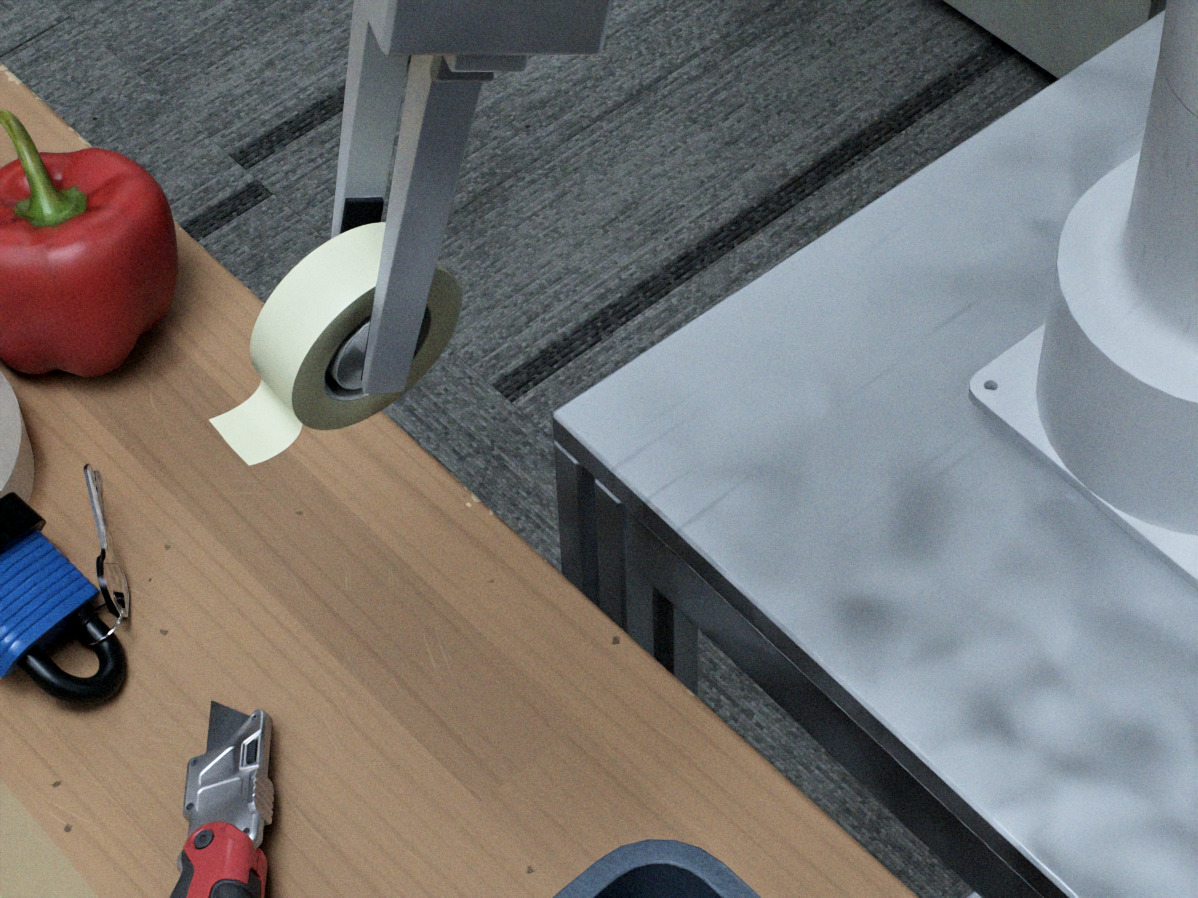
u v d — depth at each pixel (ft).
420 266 2.090
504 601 2.977
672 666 3.483
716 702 6.225
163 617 2.973
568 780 2.827
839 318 3.219
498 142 7.419
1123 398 2.870
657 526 3.061
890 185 7.281
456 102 1.969
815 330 3.207
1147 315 2.866
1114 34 7.091
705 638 6.341
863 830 5.997
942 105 7.476
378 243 2.180
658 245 7.156
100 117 7.523
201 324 3.250
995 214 3.323
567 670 2.916
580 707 2.885
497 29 1.850
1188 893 2.710
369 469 3.101
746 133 7.421
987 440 3.094
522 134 7.437
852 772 3.006
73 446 3.133
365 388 2.180
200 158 7.407
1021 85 7.522
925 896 5.886
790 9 7.744
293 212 7.266
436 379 6.873
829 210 7.225
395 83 2.157
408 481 3.088
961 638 2.918
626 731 2.864
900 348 3.186
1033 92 7.502
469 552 3.021
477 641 2.943
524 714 2.881
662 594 3.369
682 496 3.052
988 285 3.248
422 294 2.114
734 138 7.409
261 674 2.921
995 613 2.938
